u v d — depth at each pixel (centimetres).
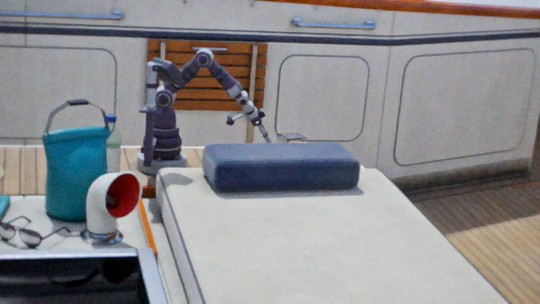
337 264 247.9
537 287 420.1
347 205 288.8
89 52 447.8
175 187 291.3
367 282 239.2
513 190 539.4
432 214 493.6
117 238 280.6
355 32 475.0
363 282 239.0
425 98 504.3
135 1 446.0
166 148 334.6
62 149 286.6
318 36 471.3
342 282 238.1
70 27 442.9
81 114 456.0
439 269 250.2
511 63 532.1
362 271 245.1
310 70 475.1
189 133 471.7
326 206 286.6
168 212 280.4
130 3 445.7
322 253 253.7
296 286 233.8
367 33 476.5
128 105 460.4
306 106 480.5
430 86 503.7
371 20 474.9
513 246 462.0
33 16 431.0
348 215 281.1
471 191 531.7
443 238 270.8
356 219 278.6
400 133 501.9
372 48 479.6
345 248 258.1
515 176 562.8
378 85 486.5
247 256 248.1
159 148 334.3
